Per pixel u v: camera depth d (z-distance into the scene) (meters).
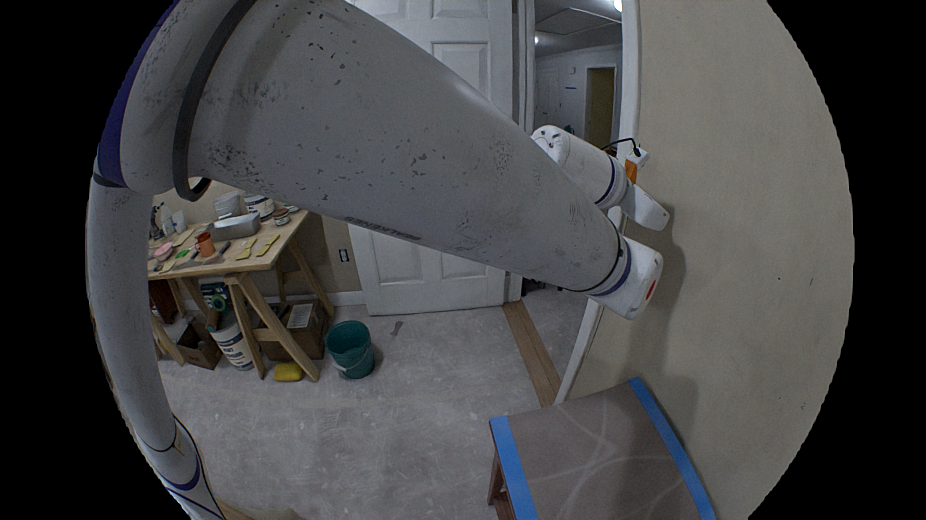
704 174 0.399
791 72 0.120
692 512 0.241
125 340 0.093
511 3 1.101
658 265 0.318
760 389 0.251
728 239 0.360
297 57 0.059
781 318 0.235
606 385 0.777
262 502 0.675
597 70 4.672
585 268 0.226
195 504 0.104
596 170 0.408
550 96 6.411
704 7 0.243
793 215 0.210
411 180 0.101
